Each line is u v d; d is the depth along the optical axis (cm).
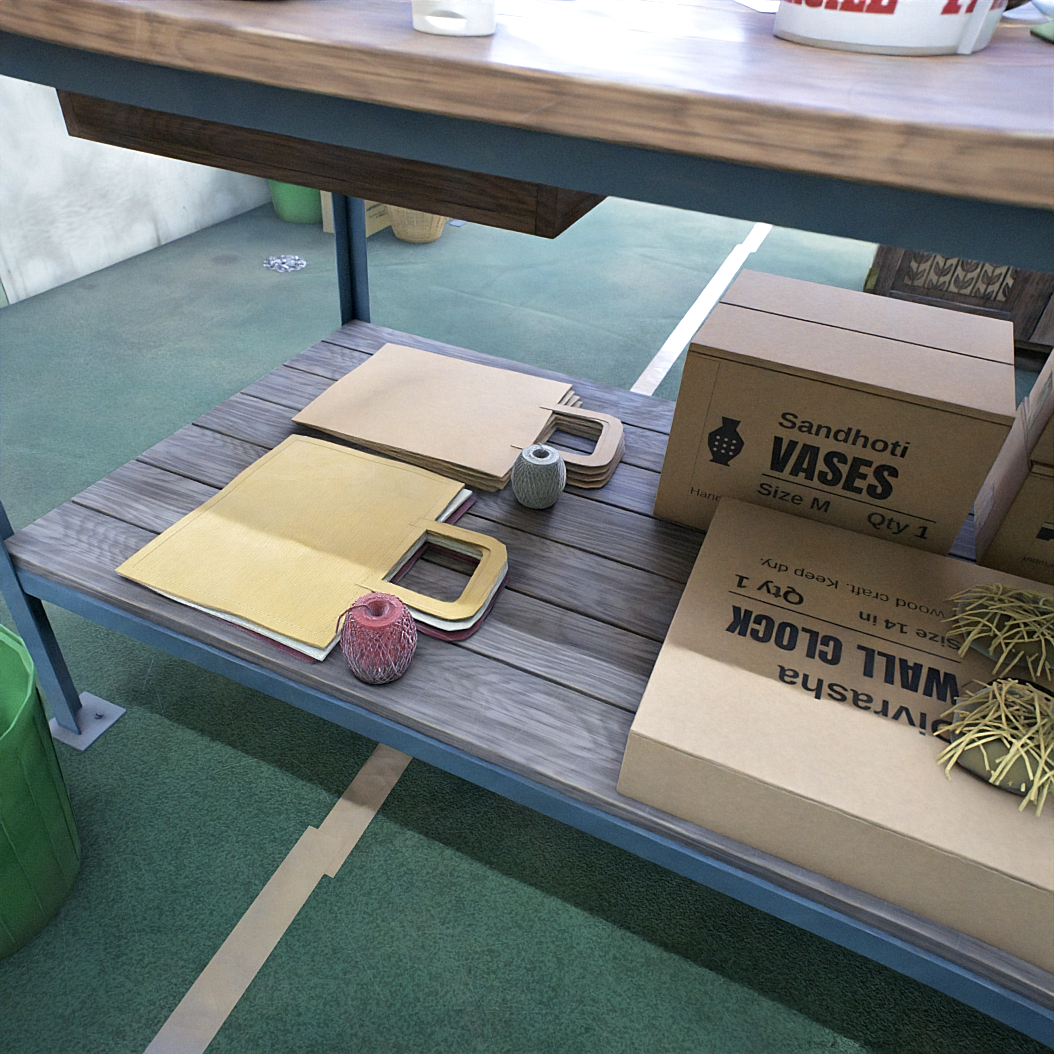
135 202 221.6
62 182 200.8
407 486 95.4
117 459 149.9
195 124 70.5
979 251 34.3
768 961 85.2
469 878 90.4
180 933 84.3
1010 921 56.6
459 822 95.6
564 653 78.2
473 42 39.1
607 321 210.5
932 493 80.9
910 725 63.4
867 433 80.4
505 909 87.9
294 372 119.7
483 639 79.1
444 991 81.2
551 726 71.3
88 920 85.0
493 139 40.2
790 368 80.3
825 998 82.7
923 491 81.2
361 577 82.3
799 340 84.8
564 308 215.6
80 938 83.6
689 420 87.9
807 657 68.5
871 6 41.3
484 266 236.2
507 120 36.2
